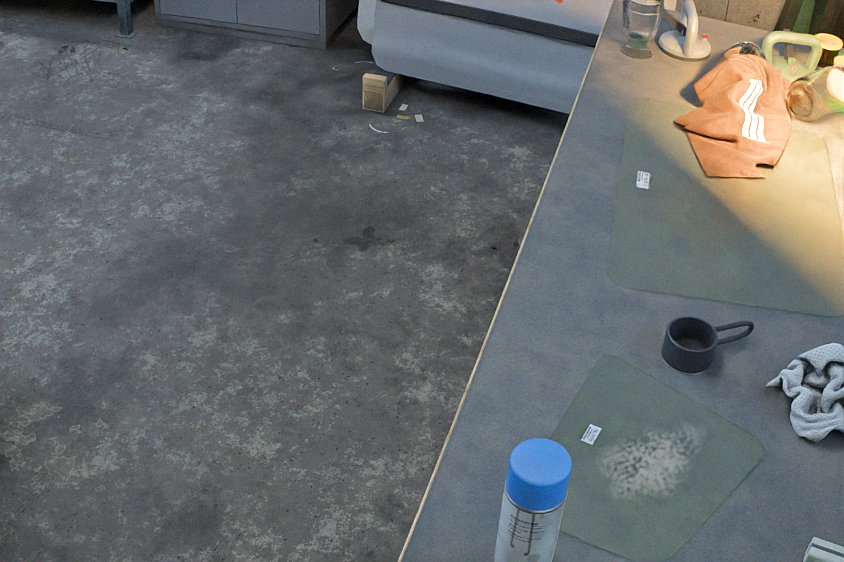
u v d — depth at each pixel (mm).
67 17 4140
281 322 2739
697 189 1757
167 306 2770
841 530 1209
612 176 1783
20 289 2799
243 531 2218
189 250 2957
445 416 2506
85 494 2267
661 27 2259
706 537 1202
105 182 3208
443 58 3490
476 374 1405
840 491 1257
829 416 1322
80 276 2852
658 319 1503
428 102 3635
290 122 3505
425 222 3096
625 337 1471
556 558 1177
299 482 2332
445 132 3485
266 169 3283
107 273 2866
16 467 2312
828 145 1908
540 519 1044
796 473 1281
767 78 2015
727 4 3776
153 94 3637
